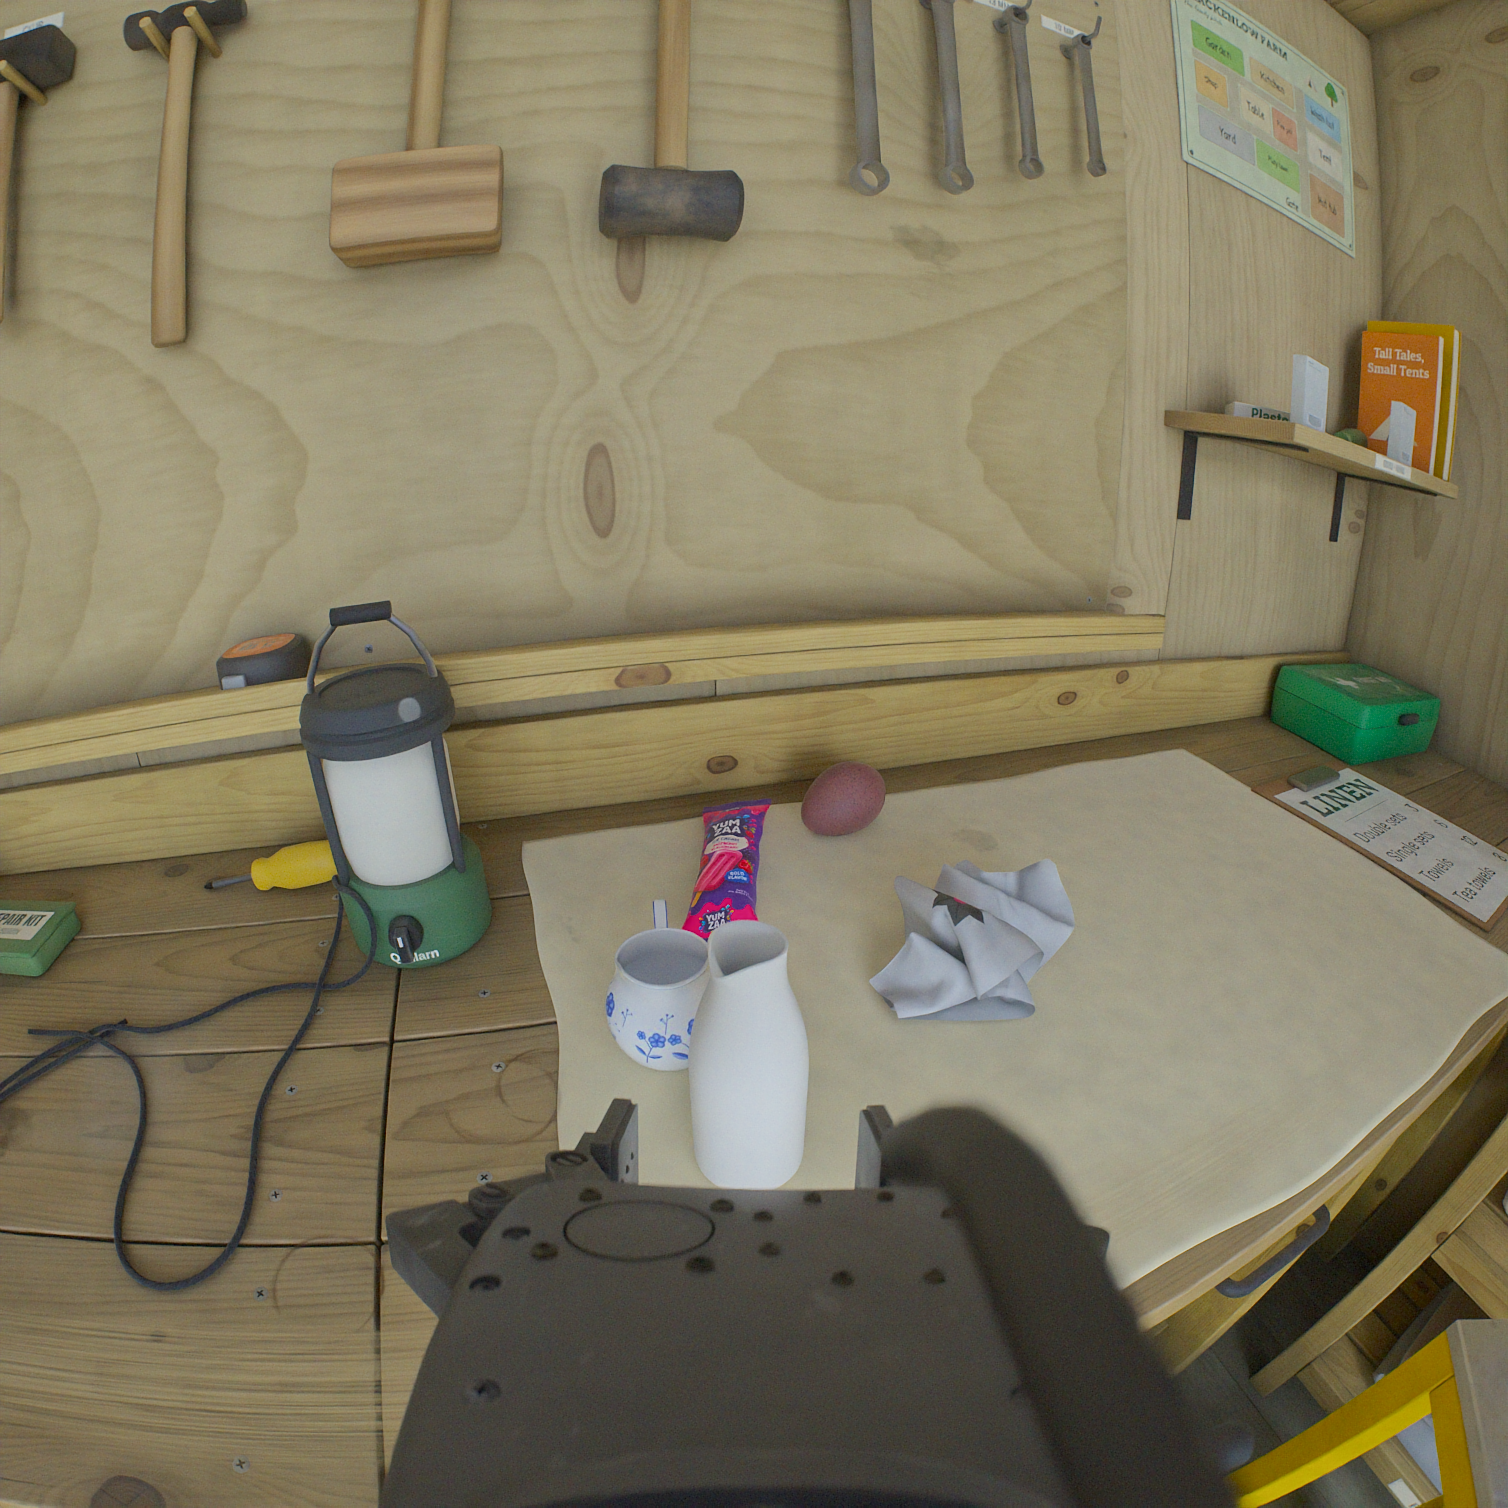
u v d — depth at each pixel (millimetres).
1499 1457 168
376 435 501
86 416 399
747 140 481
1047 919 488
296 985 425
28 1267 194
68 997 375
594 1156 166
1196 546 805
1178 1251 264
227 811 566
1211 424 655
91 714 421
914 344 599
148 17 238
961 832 643
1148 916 519
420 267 456
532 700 645
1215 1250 261
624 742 664
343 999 426
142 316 386
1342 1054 360
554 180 456
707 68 442
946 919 441
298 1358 207
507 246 470
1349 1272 859
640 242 500
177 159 320
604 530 592
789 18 433
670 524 607
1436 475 685
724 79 450
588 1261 99
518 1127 350
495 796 646
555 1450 54
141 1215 247
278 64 333
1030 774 751
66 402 386
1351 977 426
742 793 711
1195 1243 266
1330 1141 302
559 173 455
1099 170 522
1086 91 490
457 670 508
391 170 364
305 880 522
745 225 515
